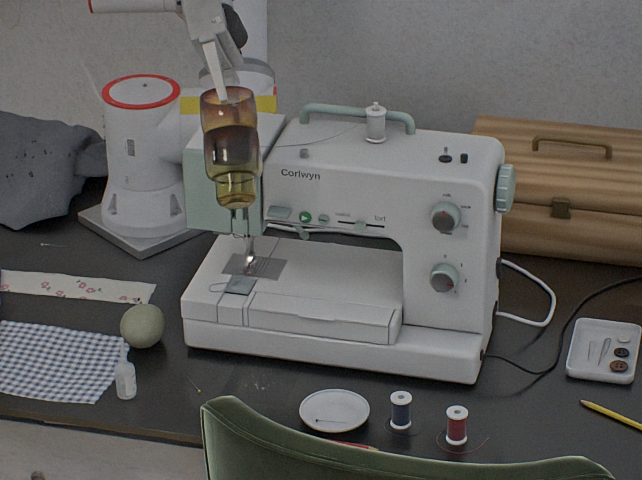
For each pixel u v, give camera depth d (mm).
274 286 2335
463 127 2999
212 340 2334
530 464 1936
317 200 2234
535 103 2941
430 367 2266
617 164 2542
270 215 2240
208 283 2344
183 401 2255
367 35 2955
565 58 2885
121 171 2559
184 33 3044
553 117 2946
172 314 2437
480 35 2902
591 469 1940
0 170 2719
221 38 2153
